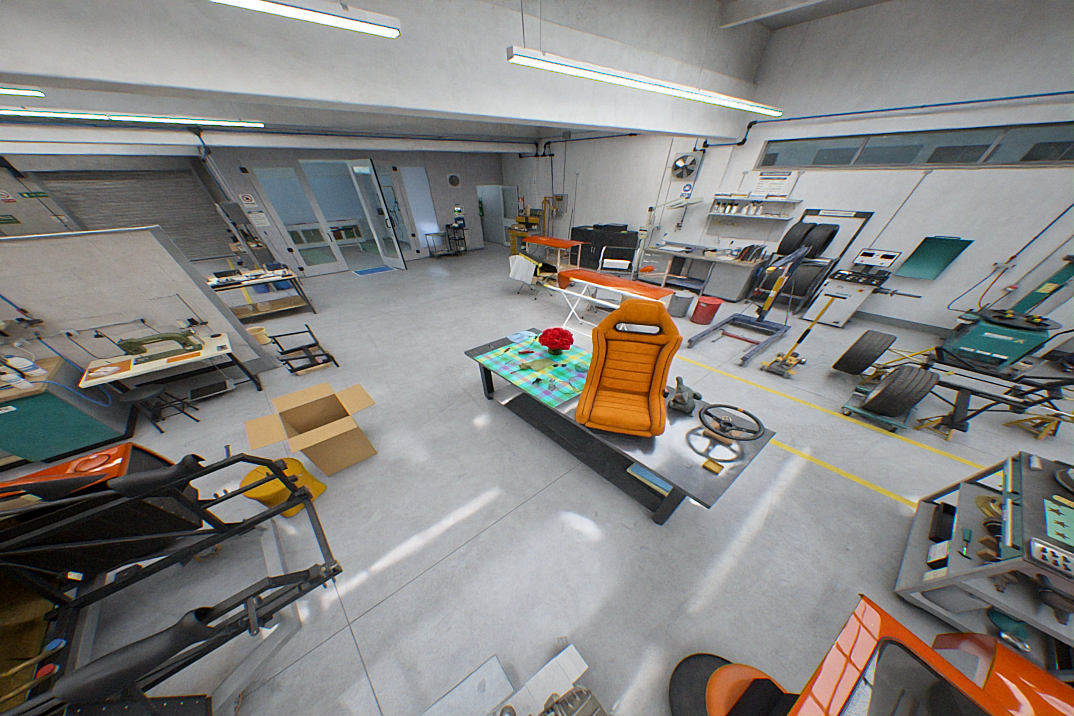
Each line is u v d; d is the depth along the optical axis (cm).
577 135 686.9
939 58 345.0
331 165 992.8
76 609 150.0
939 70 348.6
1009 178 351.1
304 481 224.9
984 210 372.6
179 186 829.8
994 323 362.9
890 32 358.2
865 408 298.8
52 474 156.1
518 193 900.9
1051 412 308.0
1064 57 300.0
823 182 455.8
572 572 191.6
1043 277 367.0
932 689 142.2
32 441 253.0
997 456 262.7
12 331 258.9
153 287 293.9
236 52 168.0
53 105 372.4
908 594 166.6
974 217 379.9
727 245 585.6
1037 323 341.2
